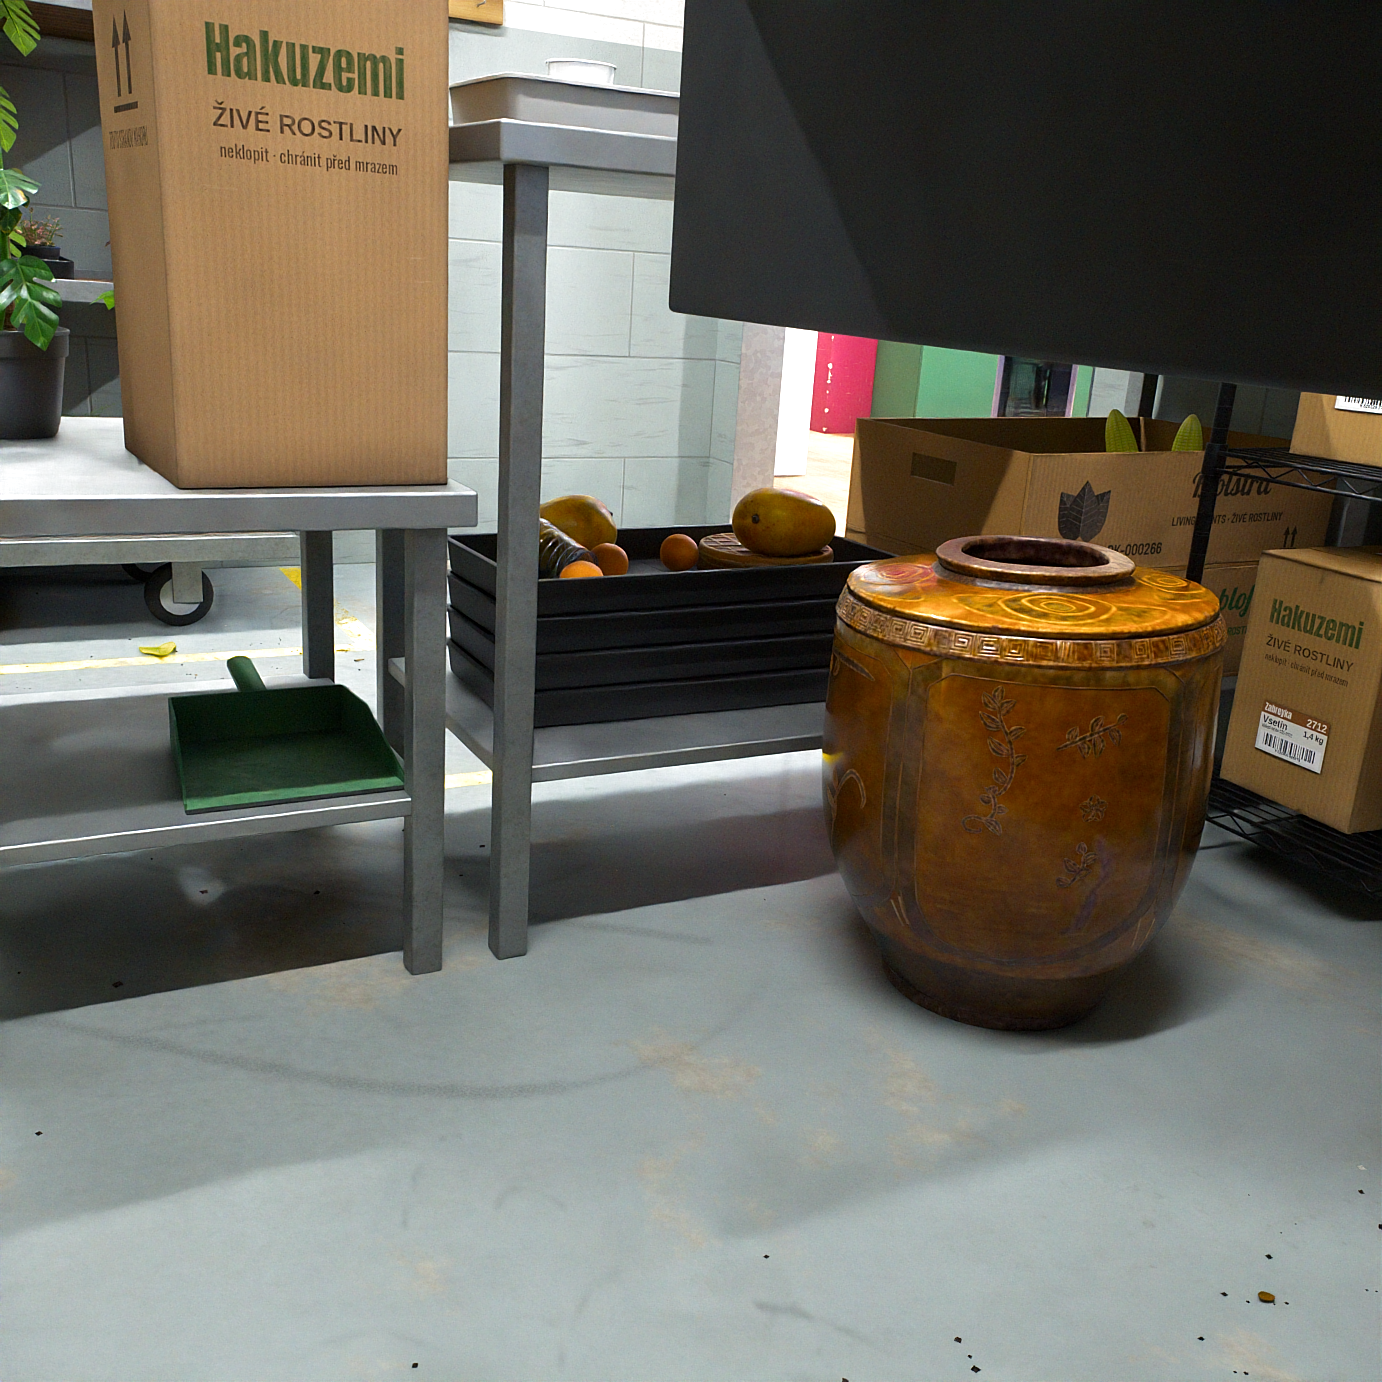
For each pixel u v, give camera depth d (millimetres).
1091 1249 1160
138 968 1498
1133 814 1342
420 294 1323
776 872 1828
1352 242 205
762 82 338
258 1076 1320
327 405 1308
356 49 1238
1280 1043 1498
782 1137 1276
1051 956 1397
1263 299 218
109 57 1310
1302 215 211
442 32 1270
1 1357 988
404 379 1337
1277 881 1907
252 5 1190
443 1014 1442
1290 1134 1339
